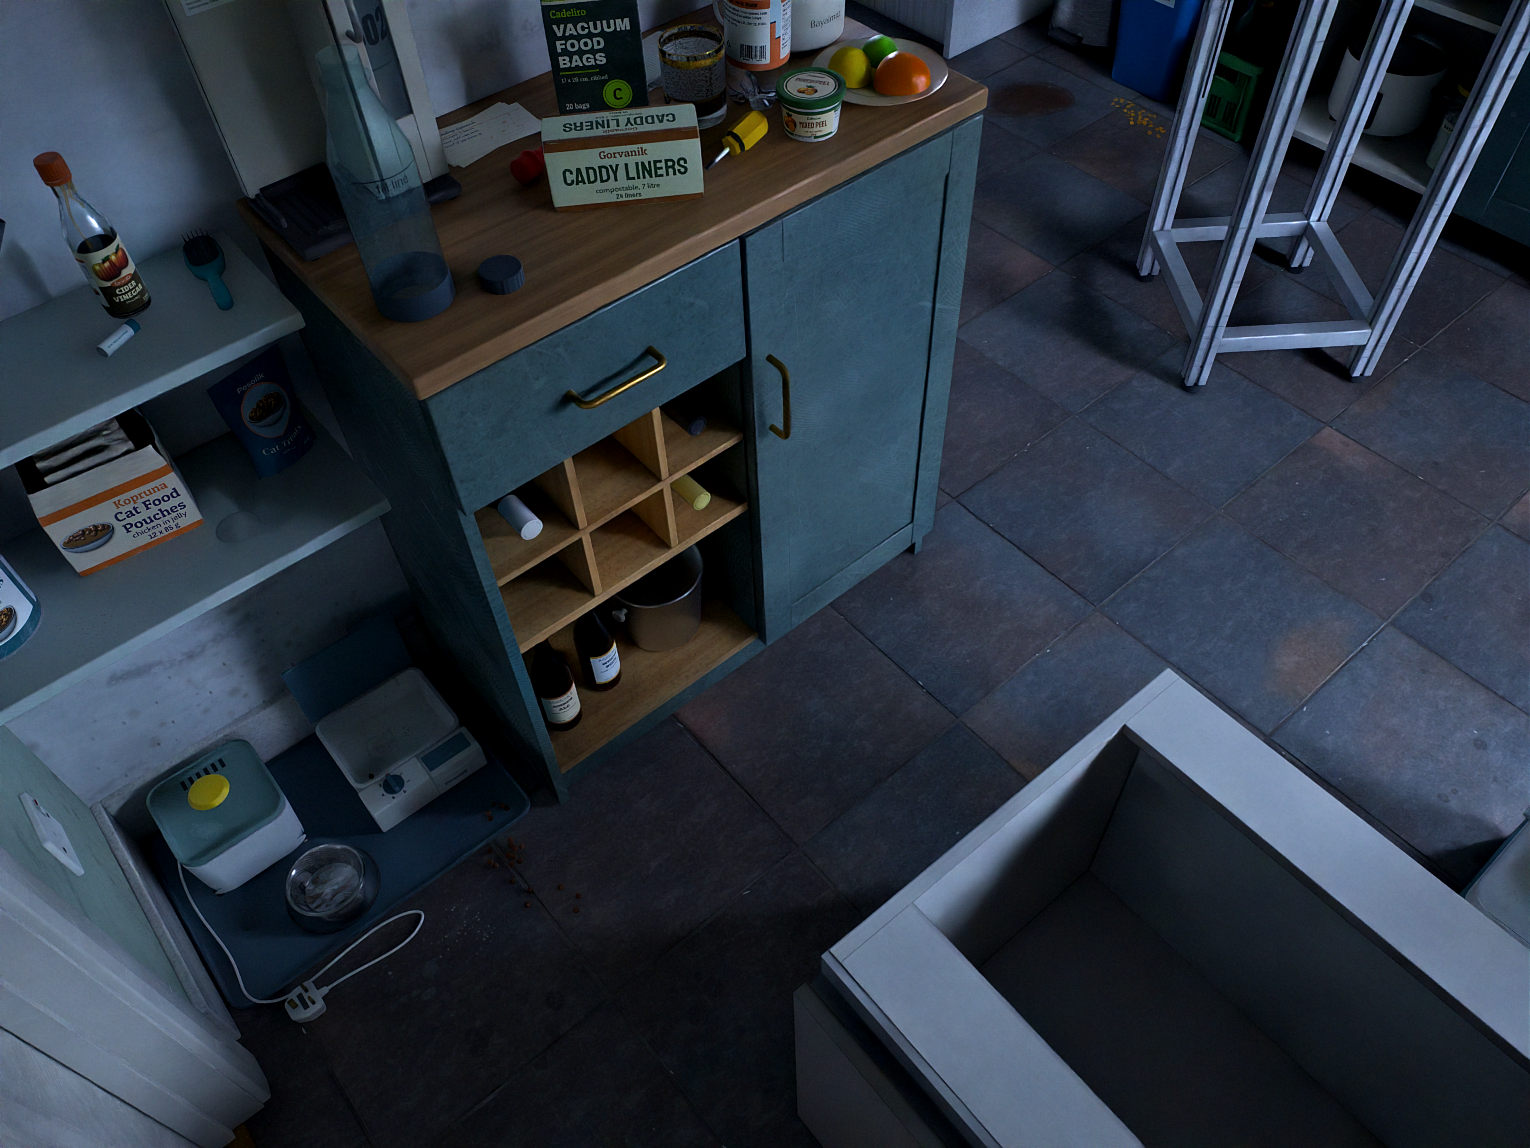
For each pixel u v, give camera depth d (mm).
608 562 1605
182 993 1528
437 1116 1549
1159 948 1642
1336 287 2415
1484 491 2191
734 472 1652
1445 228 2712
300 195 1298
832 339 1537
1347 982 1361
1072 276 2640
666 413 1542
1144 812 1518
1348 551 2110
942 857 1228
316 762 1895
